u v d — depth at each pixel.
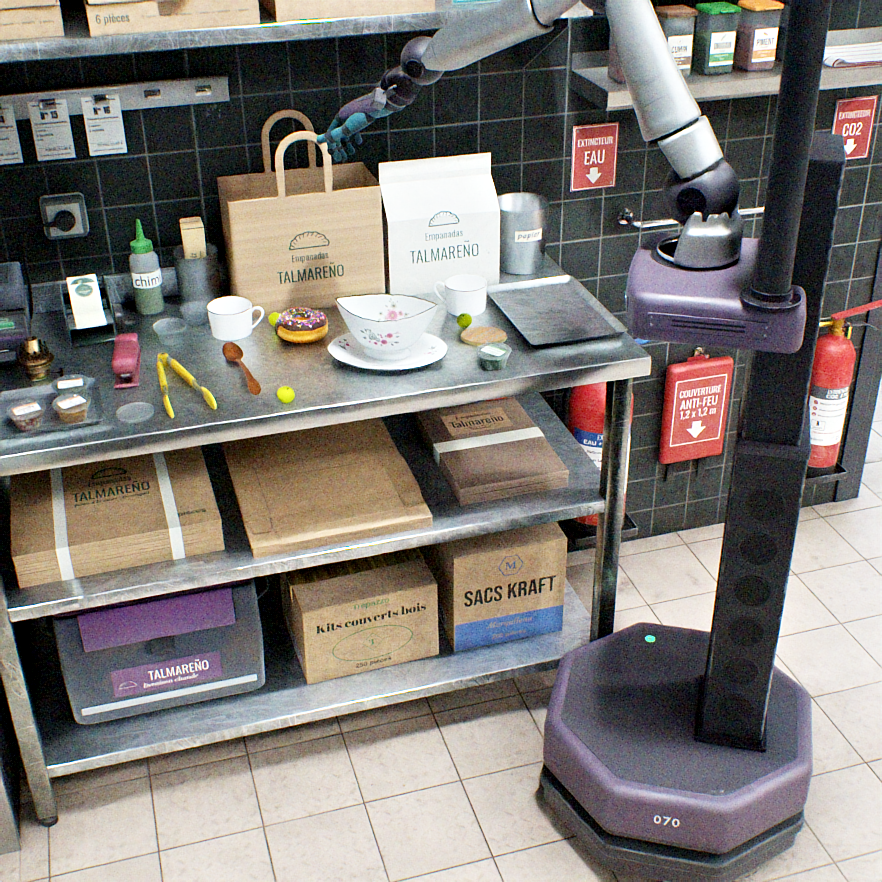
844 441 3.356
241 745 2.657
